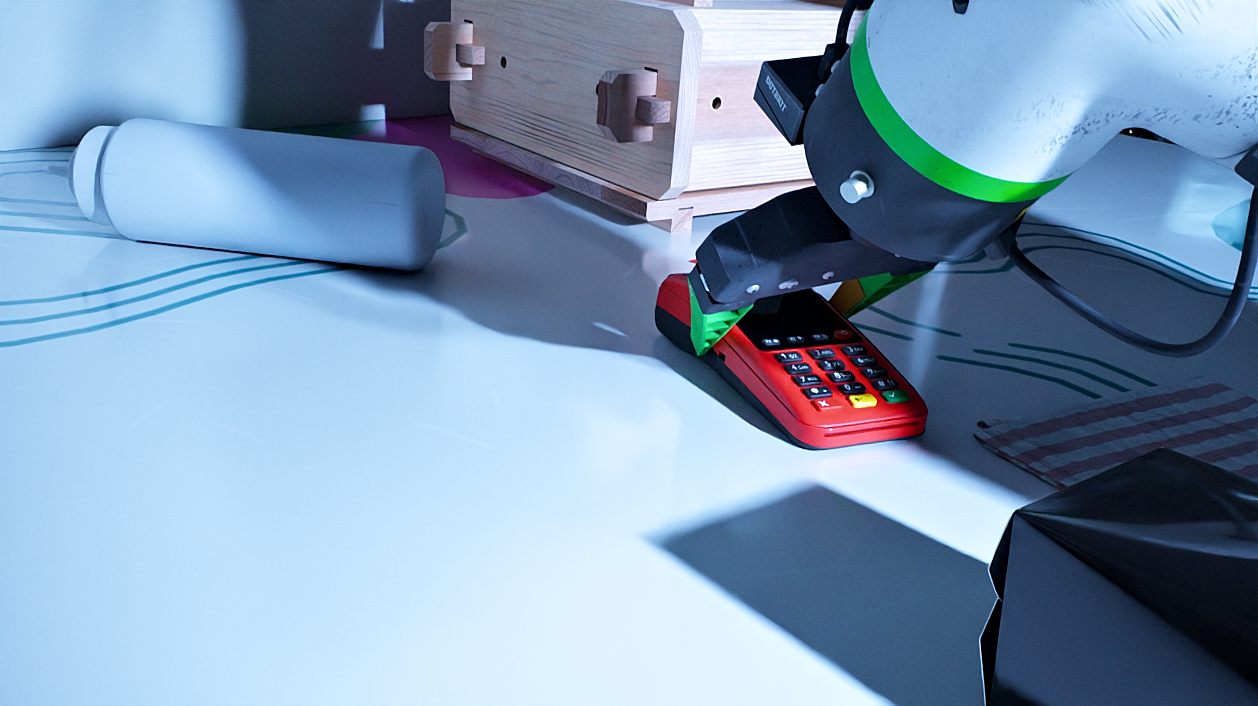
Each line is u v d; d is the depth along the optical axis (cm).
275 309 67.0
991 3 36.1
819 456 54.0
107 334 61.6
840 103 44.9
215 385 56.4
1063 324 75.3
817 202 51.7
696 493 49.6
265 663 36.7
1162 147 145.7
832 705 36.9
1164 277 88.0
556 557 44.0
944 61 38.7
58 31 98.4
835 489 51.0
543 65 96.9
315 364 59.8
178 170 72.1
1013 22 35.9
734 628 40.4
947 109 39.7
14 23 95.7
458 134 109.1
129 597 39.5
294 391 56.5
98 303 65.8
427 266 76.9
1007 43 36.6
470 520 46.1
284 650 37.4
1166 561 31.5
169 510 45.1
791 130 53.7
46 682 35.1
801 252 50.8
